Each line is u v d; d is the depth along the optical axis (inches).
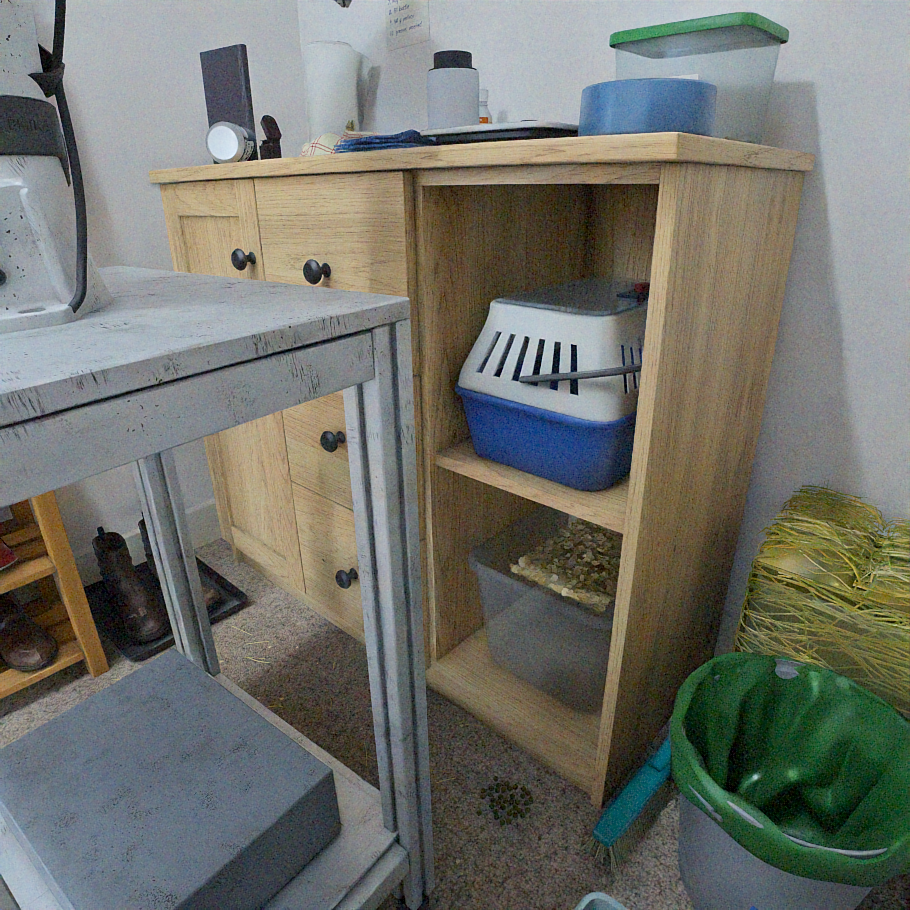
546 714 36.15
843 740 28.58
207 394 13.78
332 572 44.26
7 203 14.87
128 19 44.22
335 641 47.45
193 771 25.25
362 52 50.28
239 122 43.34
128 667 44.82
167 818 23.25
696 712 29.54
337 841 26.52
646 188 37.00
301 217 34.31
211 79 43.30
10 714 40.49
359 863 25.61
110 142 45.74
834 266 32.90
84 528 51.98
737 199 25.58
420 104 48.04
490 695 37.61
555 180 24.25
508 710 36.81
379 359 17.80
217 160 39.87
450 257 31.60
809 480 37.28
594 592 36.04
